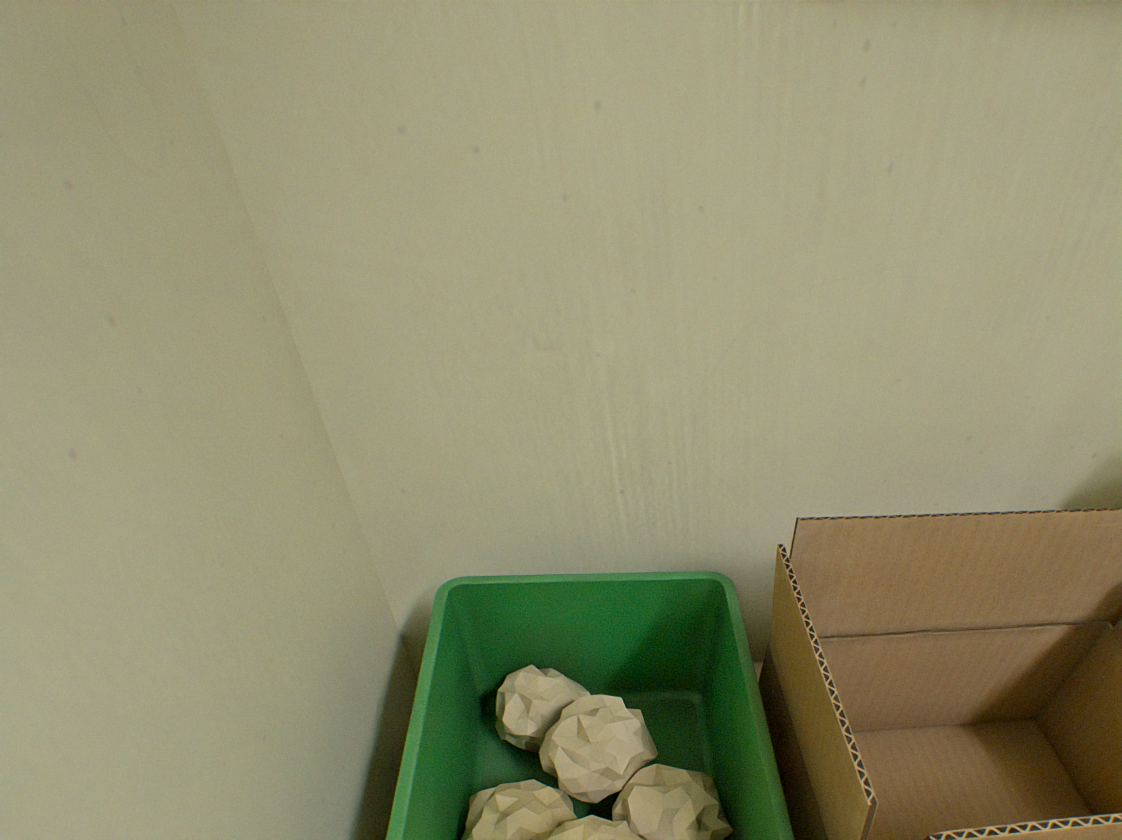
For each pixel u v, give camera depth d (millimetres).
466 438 377
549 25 254
